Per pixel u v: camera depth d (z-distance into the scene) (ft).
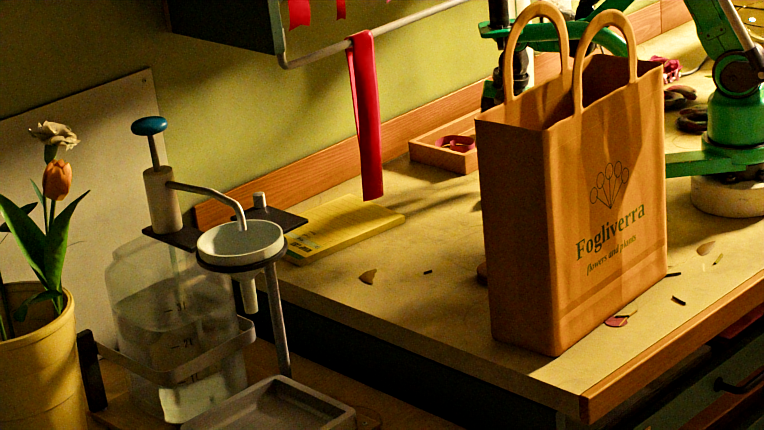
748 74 6.476
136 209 6.747
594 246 5.748
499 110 5.629
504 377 5.719
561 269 5.596
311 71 7.351
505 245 5.653
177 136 6.840
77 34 6.315
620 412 6.165
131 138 6.629
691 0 6.533
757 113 6.572
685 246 6.502
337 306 6.393
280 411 6.098
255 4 6.070
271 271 6.042
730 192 6.664
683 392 6.222
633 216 5.932
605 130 5.627
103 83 6.472
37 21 6.159
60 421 5.640
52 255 5.367
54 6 6.200
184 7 6.467
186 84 6.805
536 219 5.480
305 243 6.899
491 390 5.810
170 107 6.770
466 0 6.946
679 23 9.545
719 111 6.625
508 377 5.700
